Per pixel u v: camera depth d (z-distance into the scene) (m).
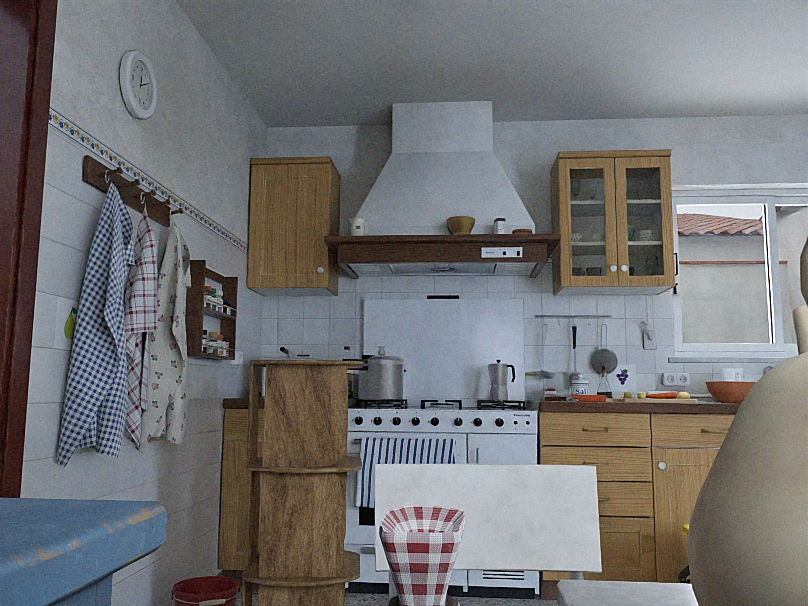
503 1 2.785
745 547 0.293
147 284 2.291
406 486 1.159
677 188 3.937
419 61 3.297
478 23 2.952
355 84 3.550
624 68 3.349
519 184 3.967
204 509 3.086
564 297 3.856
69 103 2.032
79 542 0.291
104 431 2.002
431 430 3.251
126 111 2.382
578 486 1.161
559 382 3.800
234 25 2.987
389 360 3.322
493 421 3.231
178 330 2.492
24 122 1.821
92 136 2.141
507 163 3.989
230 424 3.334
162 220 2.604
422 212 3.570
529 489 1.166
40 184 1.870
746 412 0.335
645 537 3.104
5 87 1.831
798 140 3.859
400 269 3.778
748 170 3.858
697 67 3.332
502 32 3.024
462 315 3.859
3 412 1.735
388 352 3.862
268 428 2.241
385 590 3.239
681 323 3.886
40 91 1.871
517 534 1.146
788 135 3.867
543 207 3.938
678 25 2.954
